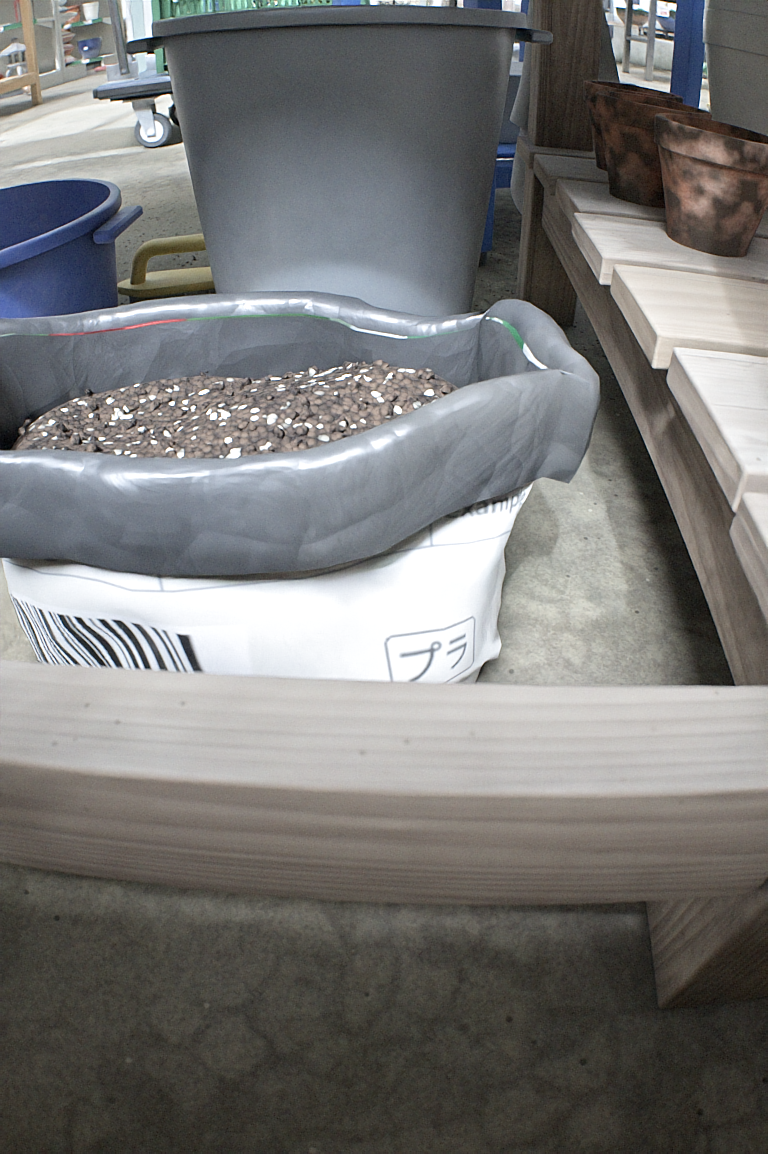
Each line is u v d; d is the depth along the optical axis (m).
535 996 0.298
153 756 0.183
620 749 0.183
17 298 0.582
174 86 0.498
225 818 0.189
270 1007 0.297
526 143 0.678
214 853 0.203
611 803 0.176
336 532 0.289
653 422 0.390
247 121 0.467
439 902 0.217
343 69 0.428
